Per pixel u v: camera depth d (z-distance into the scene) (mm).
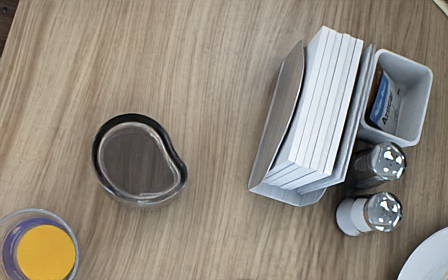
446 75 558
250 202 547
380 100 511
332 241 544
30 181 549
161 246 544
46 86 556
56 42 560
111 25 562
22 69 558
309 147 428
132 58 559
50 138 552
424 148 551
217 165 550
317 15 563
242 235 544
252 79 557
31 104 555
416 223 545
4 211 546
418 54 559
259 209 546
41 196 548
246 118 554
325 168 427
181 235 544
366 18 562
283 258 542
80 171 549
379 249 543
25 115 554
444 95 556
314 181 492
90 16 562
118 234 545
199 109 554
